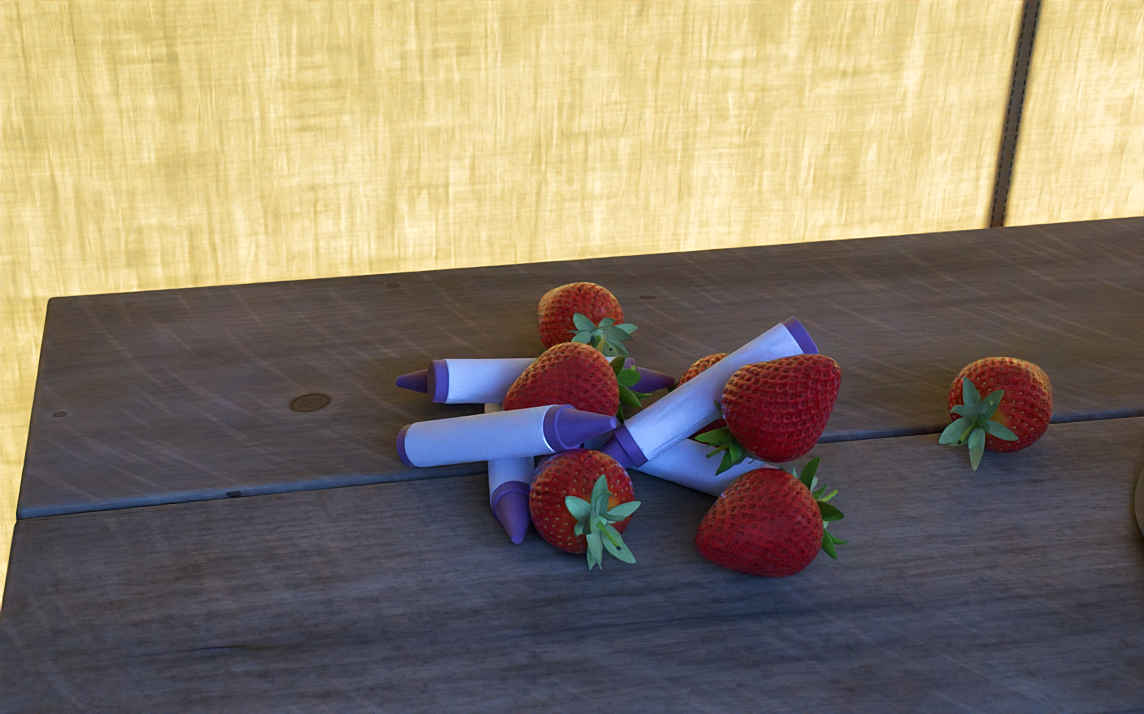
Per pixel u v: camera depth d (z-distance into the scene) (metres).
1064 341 0.691
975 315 0.713
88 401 0.646
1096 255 0.770
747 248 0.780
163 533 0.561
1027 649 0.505
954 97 0.838
